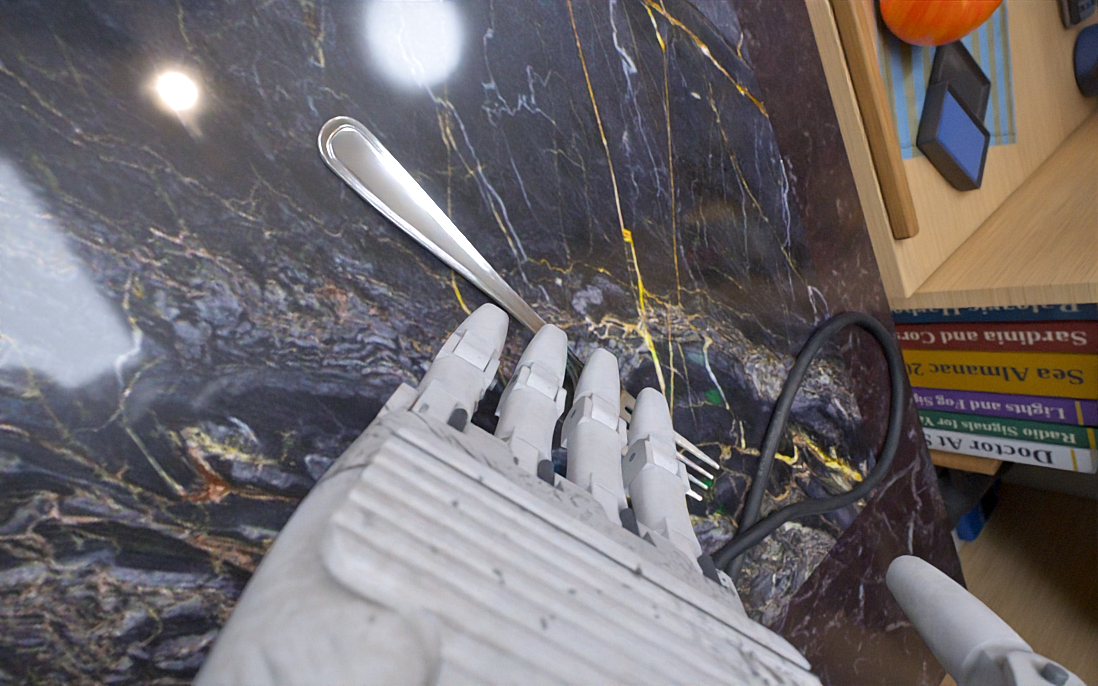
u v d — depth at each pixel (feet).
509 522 0.228
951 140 1.504
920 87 1.504
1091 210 1.503
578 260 0.799
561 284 0.784
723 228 0.954
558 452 0.787
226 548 0.576
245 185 0.578
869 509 1.228
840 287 1.154
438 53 0.684
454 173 0.698
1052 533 2.446
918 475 1.338
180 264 0.550
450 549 0.195
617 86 0.829
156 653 0.546
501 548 0.211
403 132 0.663
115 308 0.524
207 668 0.164
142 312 0.535
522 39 0.744
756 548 1.016
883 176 1.389
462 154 0.703
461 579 0.184
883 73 1.409
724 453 0.967
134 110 0.529
